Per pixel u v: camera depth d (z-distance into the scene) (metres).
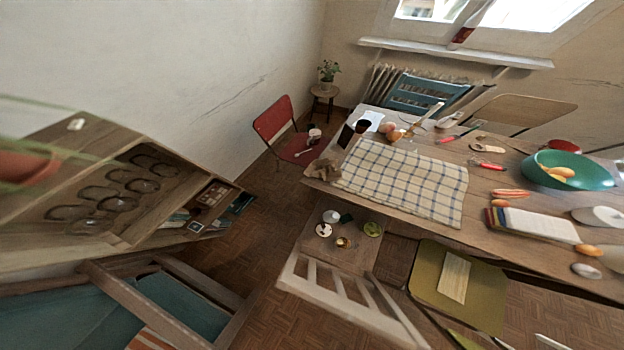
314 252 0.773
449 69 1.208
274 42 0.933
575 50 0.901
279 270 1.087
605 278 0.479
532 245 0.530
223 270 1.090
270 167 1.559
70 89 0.425
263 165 1.573
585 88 1.021
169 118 0.673
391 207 0.607
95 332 0.656
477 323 0.630
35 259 0.375
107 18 0.414
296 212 1.308
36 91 0.385
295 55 1.170
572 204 0.607
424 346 0.351
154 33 0.500
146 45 0.500
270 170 1.539
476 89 1.257
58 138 0.398
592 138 1.252
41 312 0.499
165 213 0.620
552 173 0.634
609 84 0.966
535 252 0.519
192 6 0.541
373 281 0.632
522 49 0.975
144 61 0.515
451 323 0.934
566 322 0.932
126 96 0.524
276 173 1.520
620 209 0.595
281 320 0.948
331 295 0.435
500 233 0.552
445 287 0.686
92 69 0.437
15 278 0.537
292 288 0.409
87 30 0.399
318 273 1.075
